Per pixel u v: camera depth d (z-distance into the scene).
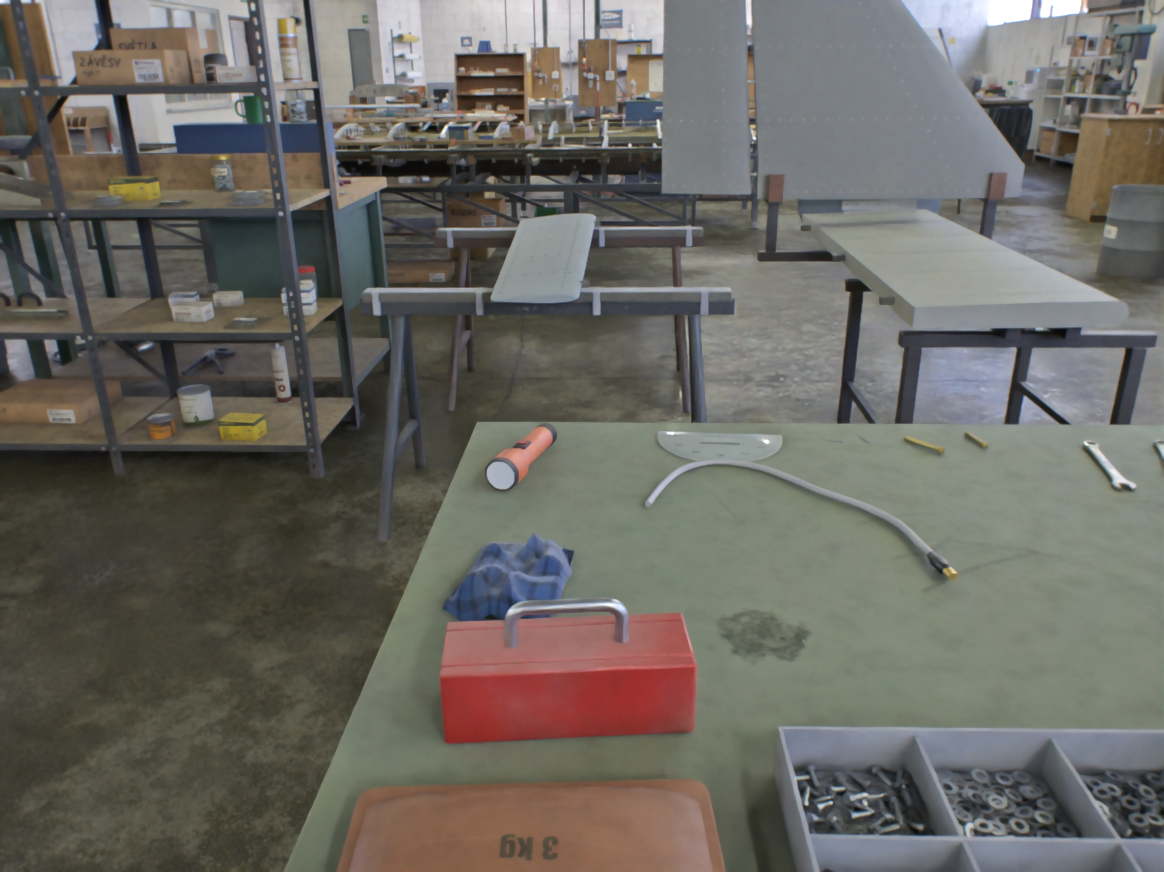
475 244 3.787
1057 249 6.895
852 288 3.234
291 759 1.873
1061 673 0.718
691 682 0.642
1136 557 0.885
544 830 0.513
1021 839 0.519
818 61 3.452
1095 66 11.309
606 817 0.525
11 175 3.341
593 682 0.637
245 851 1.653
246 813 1.738
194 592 2.483
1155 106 7.912
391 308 2.740
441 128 8.582
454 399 3.789
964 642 0.758
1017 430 1.195
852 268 3.116
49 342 4.846
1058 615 0.794
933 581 0.849
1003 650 0.747
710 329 4.913
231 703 2.043
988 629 0.775
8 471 3.264
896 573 0.863
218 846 1.664
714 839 0.534
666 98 3.580
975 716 0.672
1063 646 0.751
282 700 2.050
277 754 1.888
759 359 4.397
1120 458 1.107
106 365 3.867
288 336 2.997
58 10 9.912
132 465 3.299
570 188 5.567
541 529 0.955
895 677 0.716
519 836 0.509
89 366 3.857
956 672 0.721
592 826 0.517
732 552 0.904
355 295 3.824
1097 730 0.597
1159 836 0.560
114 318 3.220
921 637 0.766
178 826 1.710
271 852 1.650
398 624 0.794
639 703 0.646
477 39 16.415
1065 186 10.411
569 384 4.085
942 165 3.560
